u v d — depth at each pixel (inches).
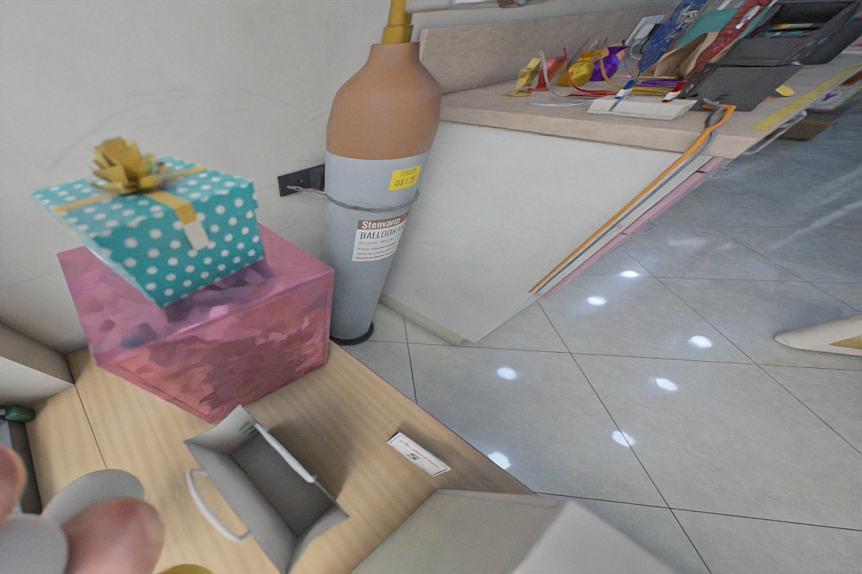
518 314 49.55
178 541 16.75
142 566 8.09
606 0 32.65
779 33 31.13
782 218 66.22
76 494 10.45
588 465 32.69
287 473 18.87
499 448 34.47
